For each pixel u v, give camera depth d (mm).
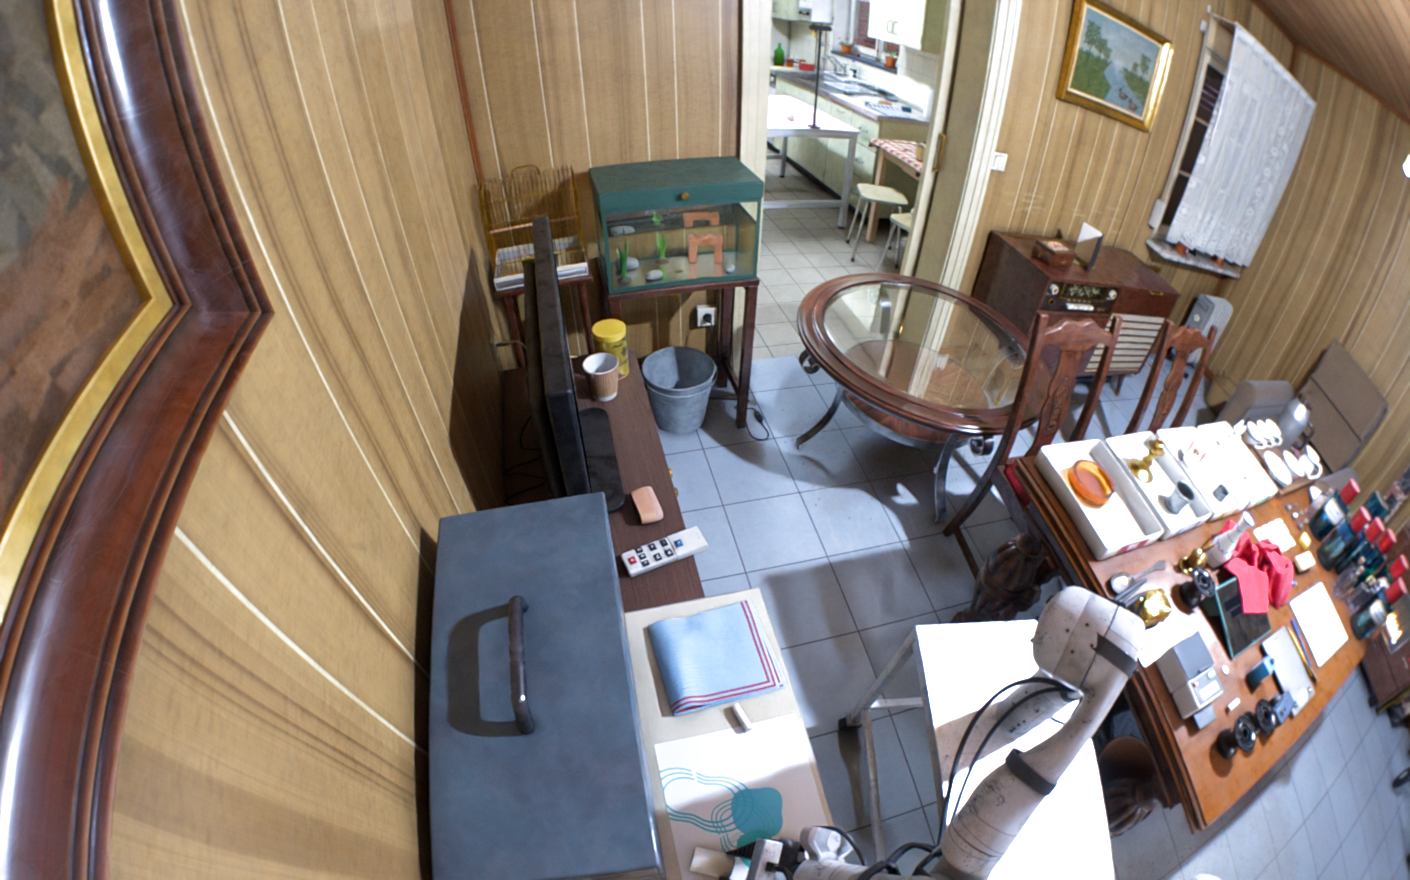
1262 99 994
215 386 243
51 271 133
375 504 568
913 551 1970
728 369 2343
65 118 108
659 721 915
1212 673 756
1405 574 991
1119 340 2135
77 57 92
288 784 306
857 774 1527
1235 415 1852
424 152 908
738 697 926
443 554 673
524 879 457
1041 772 425
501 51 1290
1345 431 1394
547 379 856
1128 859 1230
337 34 440
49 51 74
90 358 170
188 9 174
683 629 999
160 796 189
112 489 177
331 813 349
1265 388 1703
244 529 318
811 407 2433
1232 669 813
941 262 2224
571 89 1446
